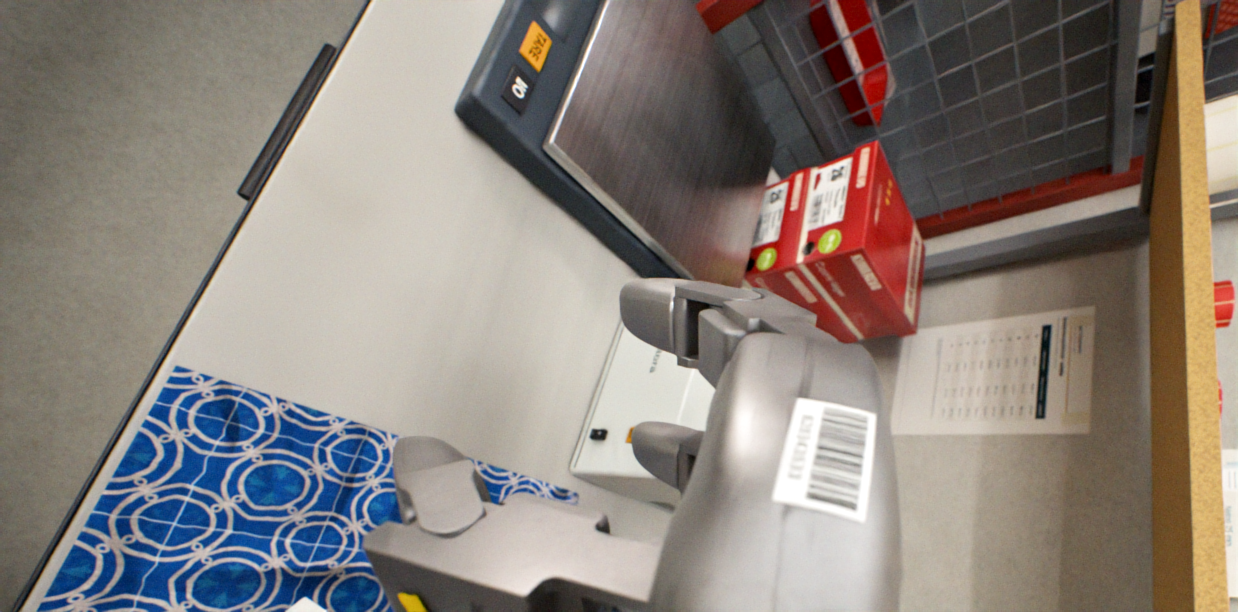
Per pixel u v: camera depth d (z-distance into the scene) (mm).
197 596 283
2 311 700
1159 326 532
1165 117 520
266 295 305
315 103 322
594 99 429
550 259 462
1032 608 639
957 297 851
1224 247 651
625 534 542
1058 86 868
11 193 704
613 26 444
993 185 876
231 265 292
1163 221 518
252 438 300
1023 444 711
